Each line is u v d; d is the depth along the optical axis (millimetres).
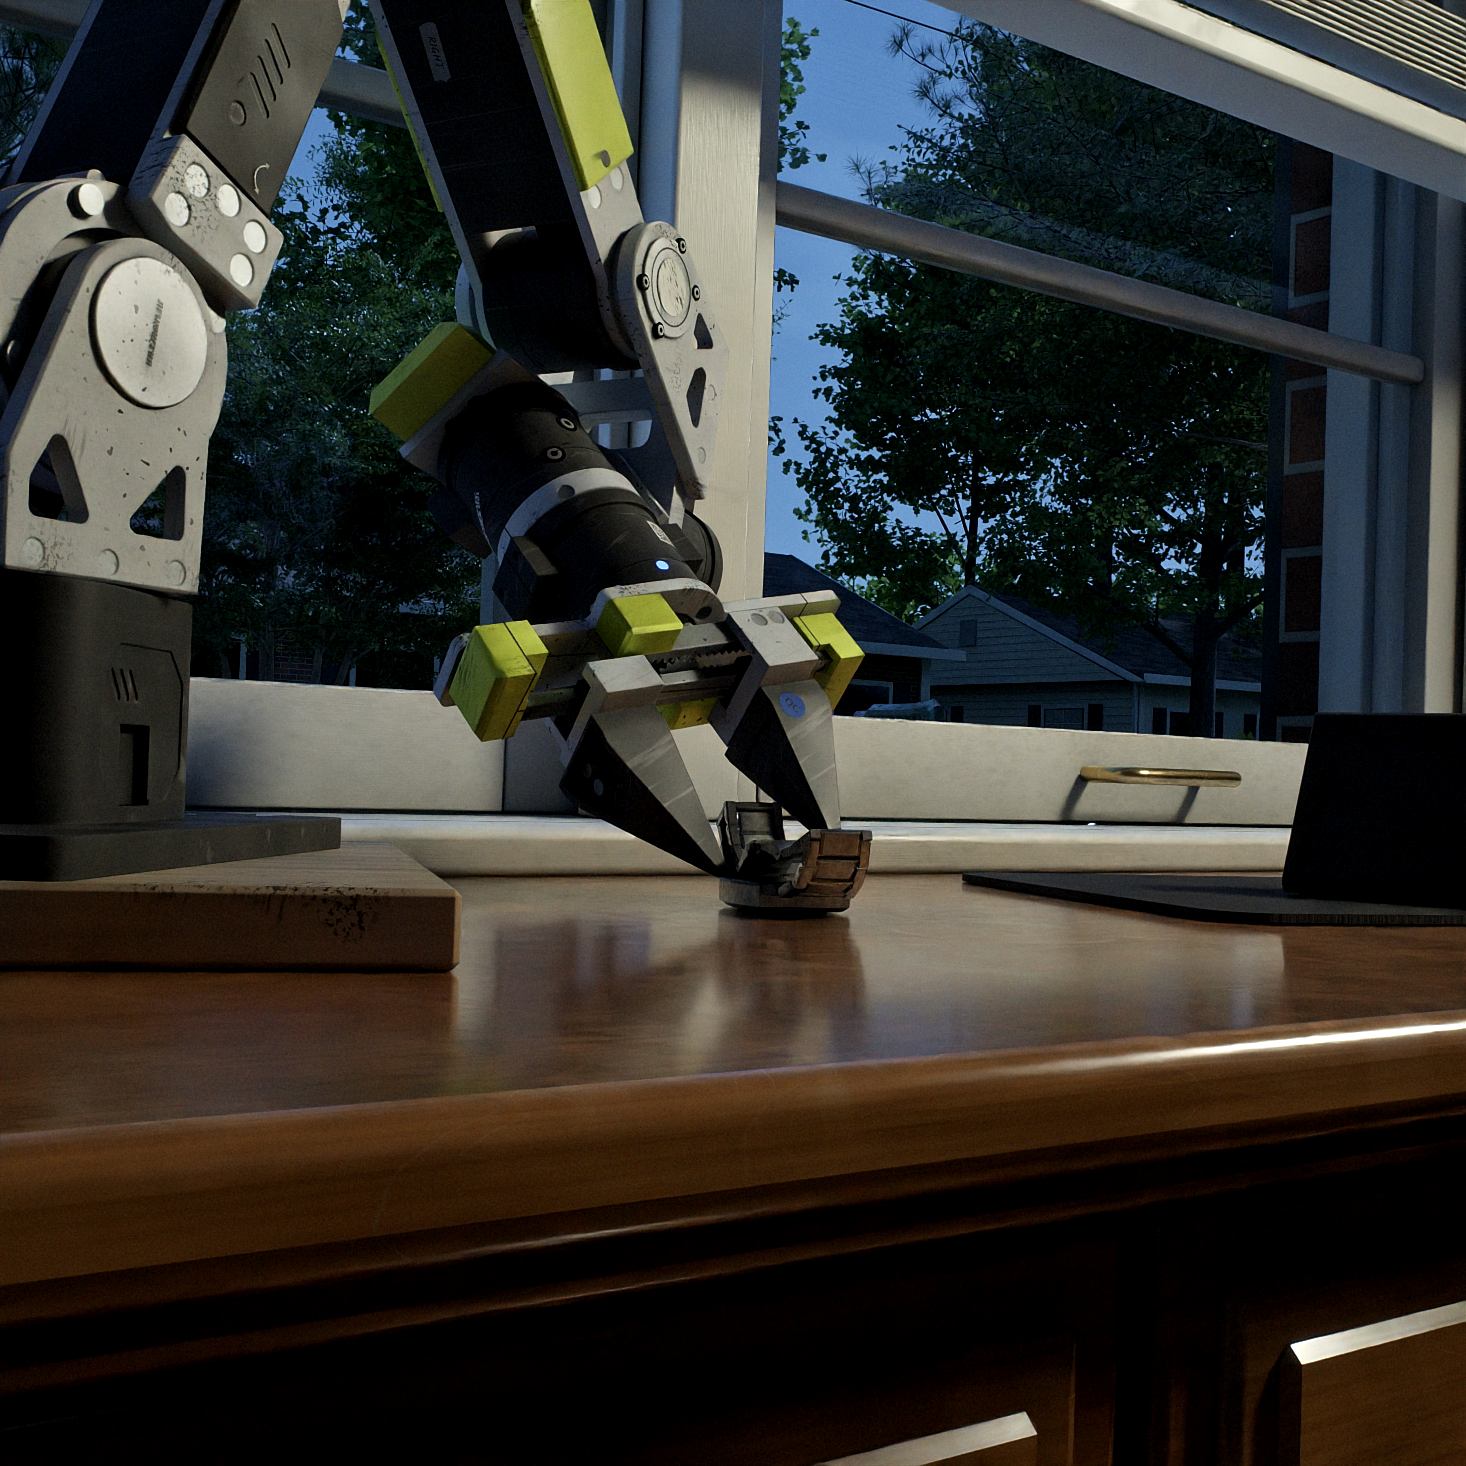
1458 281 1273
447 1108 229
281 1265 213
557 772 844
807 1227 284
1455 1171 399
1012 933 513
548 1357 263
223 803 750
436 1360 252
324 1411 243
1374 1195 380
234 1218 209
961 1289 311
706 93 829
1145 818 1083
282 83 491
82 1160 200
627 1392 271
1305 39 976
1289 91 934
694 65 825
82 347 422
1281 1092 321
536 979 363
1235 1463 348
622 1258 264
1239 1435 348
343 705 781
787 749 606
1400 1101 342
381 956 366
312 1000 320
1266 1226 359
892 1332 302
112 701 427
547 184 628
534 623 623
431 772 806
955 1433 302
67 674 411
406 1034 284
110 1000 311
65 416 418
